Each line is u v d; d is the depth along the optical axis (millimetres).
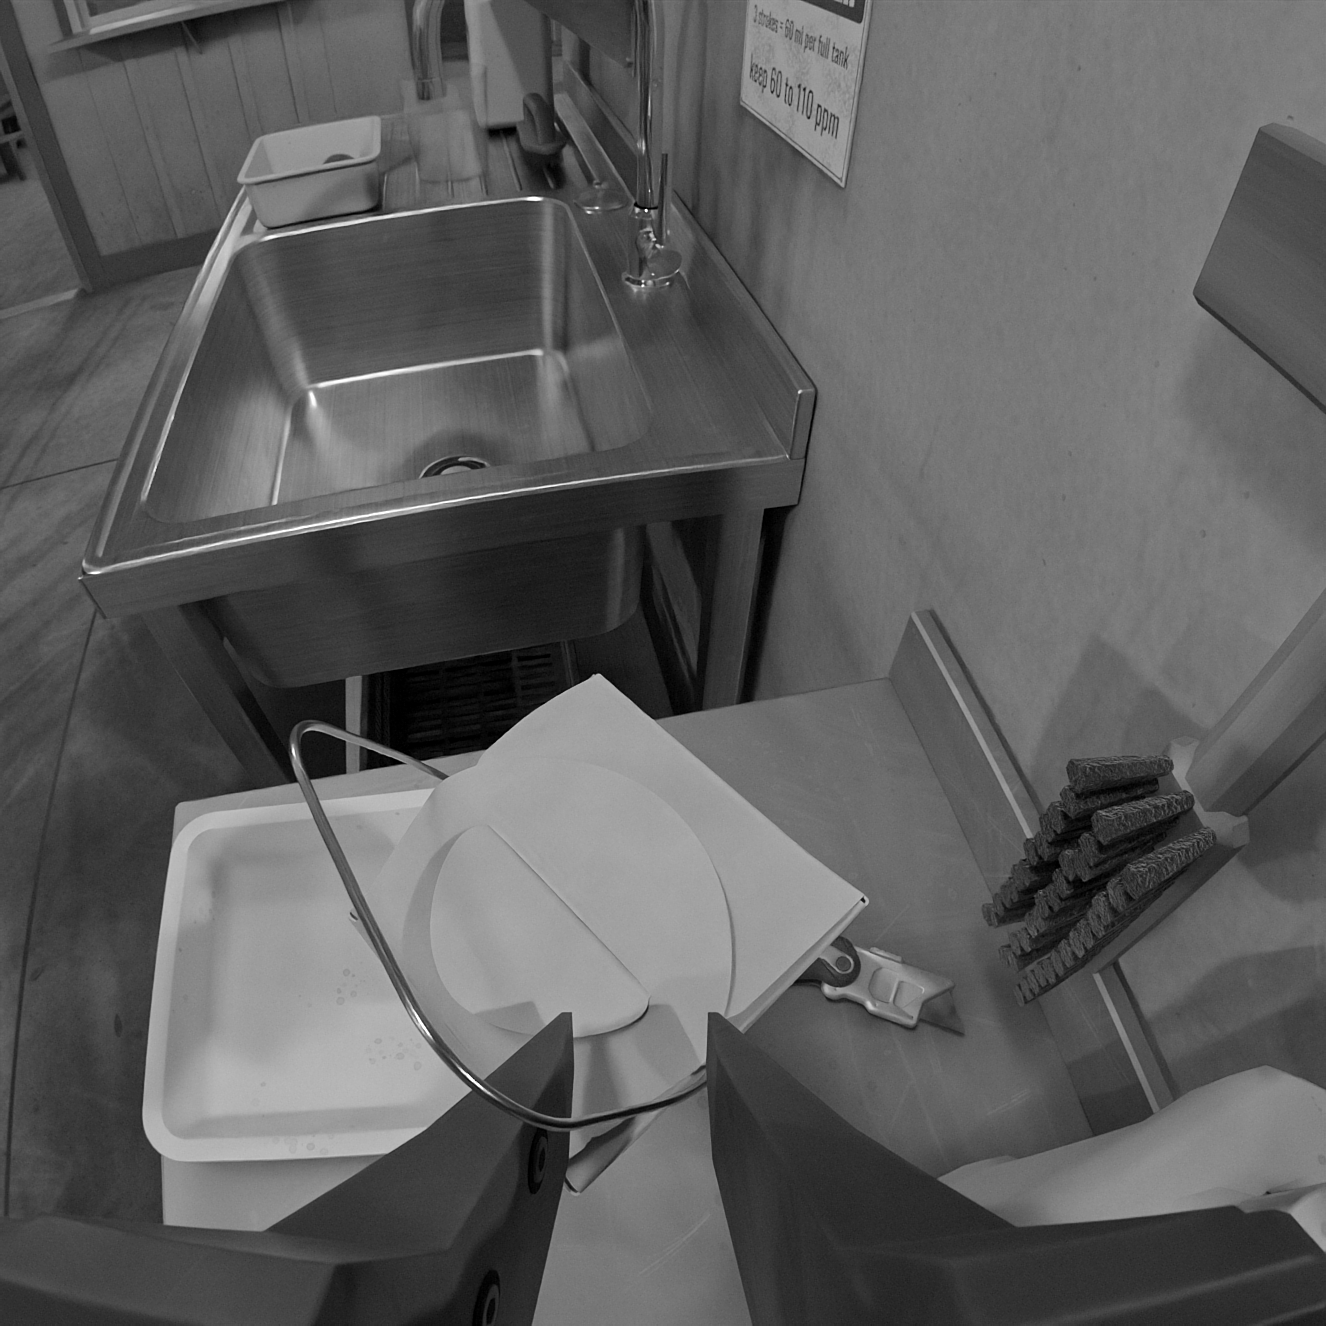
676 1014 124
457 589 685
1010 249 318
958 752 429
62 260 2908
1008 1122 343
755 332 616
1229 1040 266
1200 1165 137
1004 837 394
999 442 364
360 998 368
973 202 334
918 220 383
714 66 607
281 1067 345
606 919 132
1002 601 390
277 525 545
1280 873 238
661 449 605
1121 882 210
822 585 629
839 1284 58
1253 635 238
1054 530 337
